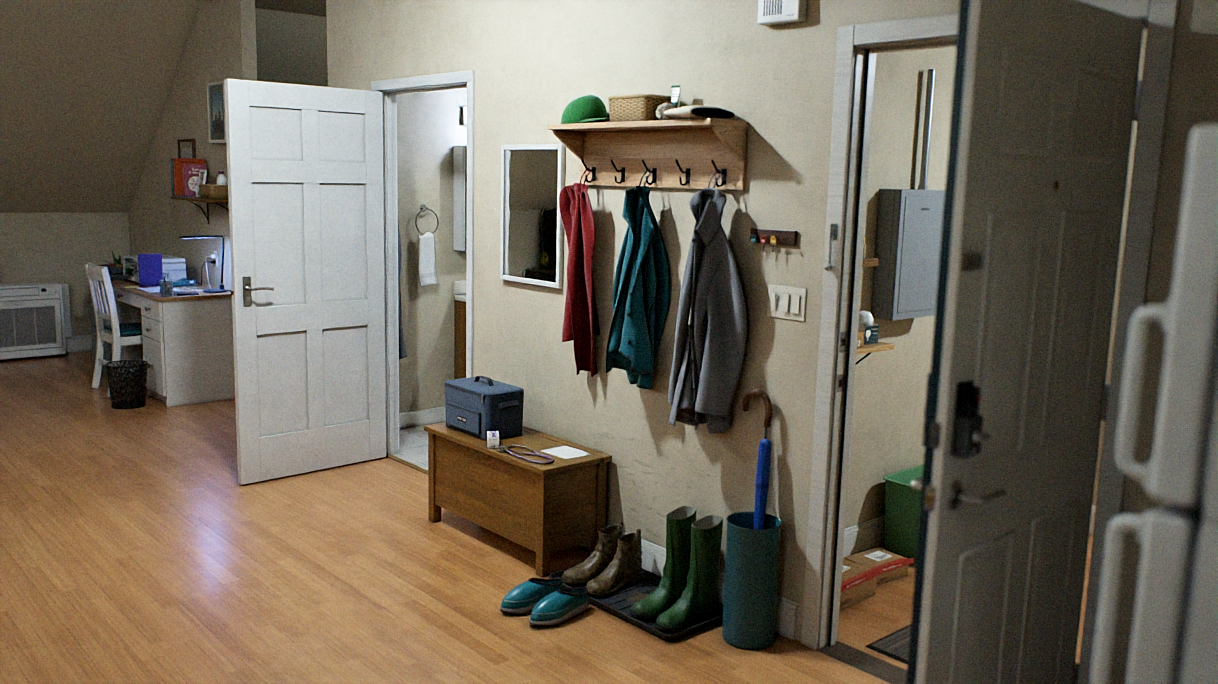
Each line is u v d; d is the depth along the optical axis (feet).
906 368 14.848
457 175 21.037
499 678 10.785
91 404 22.662
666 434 13.215
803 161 11.186
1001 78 6.872
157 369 22.662
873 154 13.577
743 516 11.917
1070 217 7.914
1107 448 8.926
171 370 22.540
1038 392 7.980
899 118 13.859
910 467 15.303
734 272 11.692
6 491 16.525
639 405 13.559
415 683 10.636
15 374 25.677
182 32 24.527
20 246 27.723
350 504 16.294
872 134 13.500
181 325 22.548
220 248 24.285
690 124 11.526
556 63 14.236
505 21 15.039
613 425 13.996
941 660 7.445
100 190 28.142
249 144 16.381
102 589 12.801
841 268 10.923
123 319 25.492
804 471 11.555
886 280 13.799
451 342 21.710
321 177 17.316
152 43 24.441
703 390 11.878
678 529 12.391
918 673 7.335
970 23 6.605
